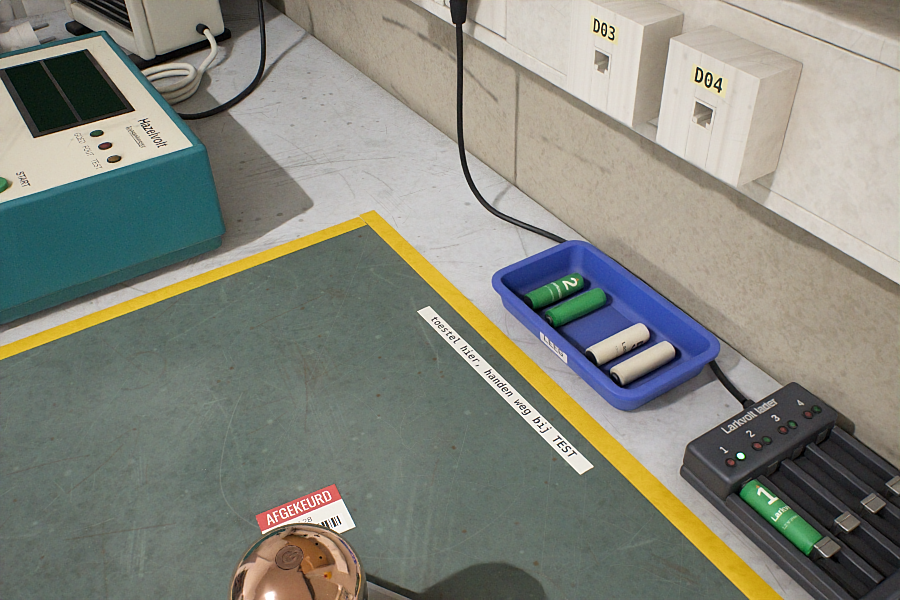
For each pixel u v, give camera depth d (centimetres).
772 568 47.1
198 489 52.2
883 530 47.4
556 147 71.2
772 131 43.0
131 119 68.5
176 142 65.4
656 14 46.5
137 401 58.0
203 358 61.2
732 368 59.2
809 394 52.8
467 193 77.3
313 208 76.0
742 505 47.9
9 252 60.4
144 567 48.0
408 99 91.4
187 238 67.7
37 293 63.2
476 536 49.1
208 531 49.8
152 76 96.4
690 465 50.3
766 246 55.3
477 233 72.4
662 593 46.0
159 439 55.4
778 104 42.0
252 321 64.2
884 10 39.7
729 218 57.2
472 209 75.3
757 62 41.5
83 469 53.6
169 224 66.2
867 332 50.9
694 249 61.3
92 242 63.5
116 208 63.1
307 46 103.6
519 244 71.1
